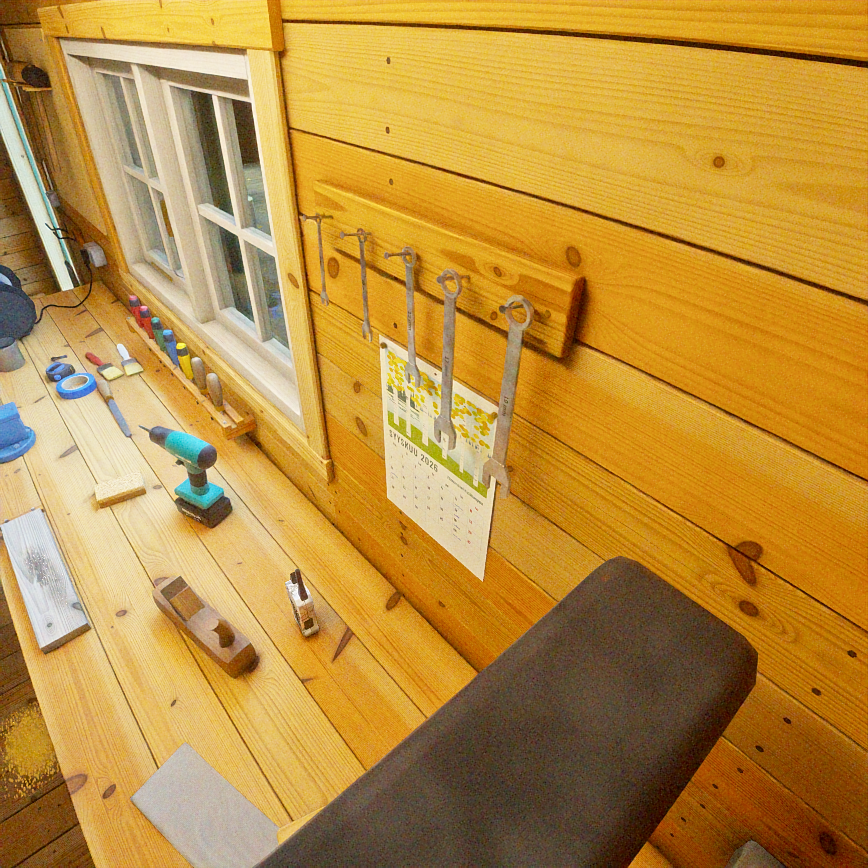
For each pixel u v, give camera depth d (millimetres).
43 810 1527
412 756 300
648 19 354
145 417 1580
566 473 607
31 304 1862
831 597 425
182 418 1578
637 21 360
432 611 1054
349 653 1023
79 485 1358
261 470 1411
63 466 1412
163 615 1077
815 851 543
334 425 1038
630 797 283
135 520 1271
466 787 286
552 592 722
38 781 1588
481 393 668
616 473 550
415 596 1087
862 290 328
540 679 334
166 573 1156
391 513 1012
